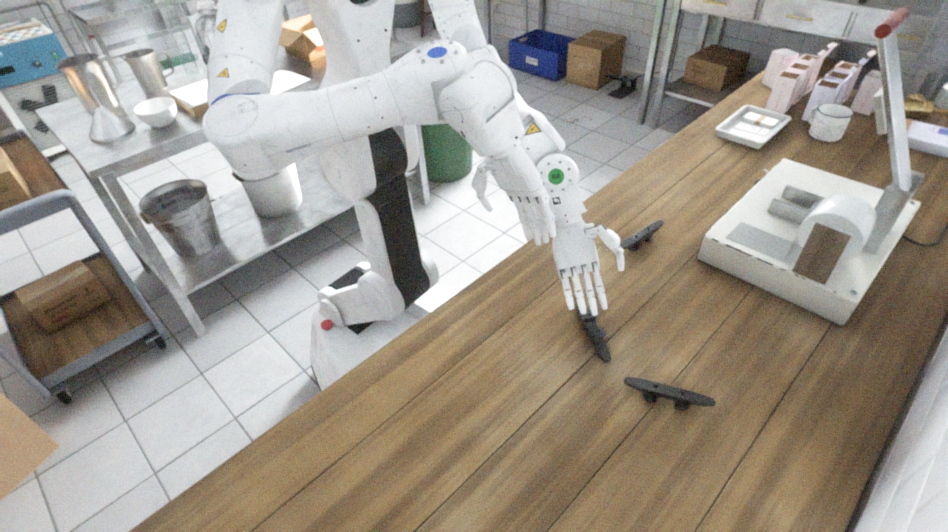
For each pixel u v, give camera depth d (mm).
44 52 3232
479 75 730
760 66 3482
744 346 979
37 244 2850
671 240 1216
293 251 2693
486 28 4051
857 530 728
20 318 2182
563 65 4048
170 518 793
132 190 3218
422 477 821
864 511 754
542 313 1066
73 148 1801
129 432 1946
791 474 795
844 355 953
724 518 753
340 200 2625
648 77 3295
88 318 2162
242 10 796
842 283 990
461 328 1047
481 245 2652
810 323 1012
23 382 2146
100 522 1701
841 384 908
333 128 744
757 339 990
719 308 1052
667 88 3328
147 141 1812
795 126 1581
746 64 3313
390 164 1263
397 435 878
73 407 2042
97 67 1943
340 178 1261
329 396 943
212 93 755
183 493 821
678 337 1003
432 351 1008
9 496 1783
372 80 748
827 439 834
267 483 827
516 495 793
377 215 1331
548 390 929
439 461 839
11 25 3367
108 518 1709
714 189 1359
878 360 941
